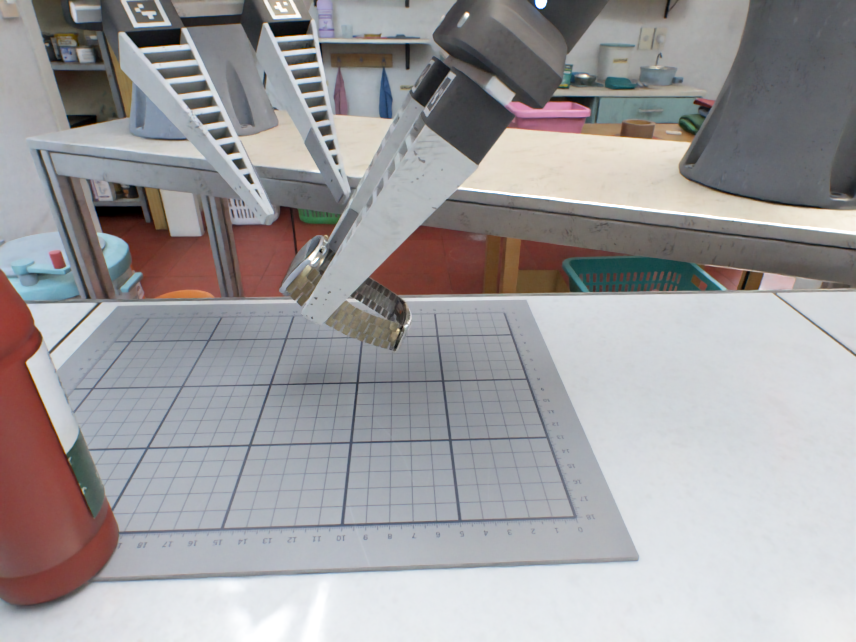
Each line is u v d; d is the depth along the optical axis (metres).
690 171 0.667
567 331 0.373
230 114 0.851
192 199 2.940
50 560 0.189
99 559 0.206
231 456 0.262
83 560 0.199
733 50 3.253
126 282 1.342
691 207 0.576
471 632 0.192
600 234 0.601
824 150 0.563
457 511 0.235
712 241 0.564
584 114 1.604
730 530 0.231
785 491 0.250
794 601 0.204
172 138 0.834
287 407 0.295
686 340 0.364
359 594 0.204
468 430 0.280
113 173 0.815
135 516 0.231
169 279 2.563
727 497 0.247
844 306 0.408
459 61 0.256
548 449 0.269
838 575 0.213
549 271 2.221
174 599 0.202
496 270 2.212
